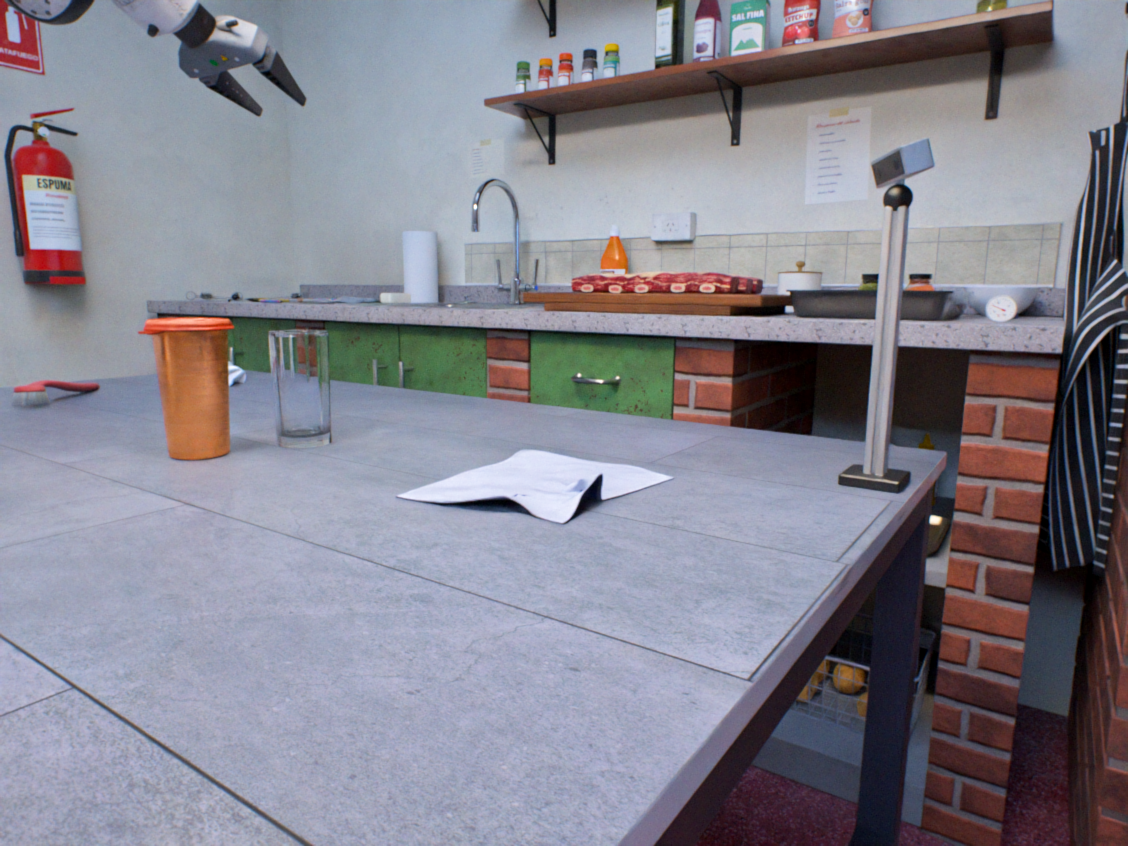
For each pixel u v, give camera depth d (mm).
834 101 1760
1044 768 1484
